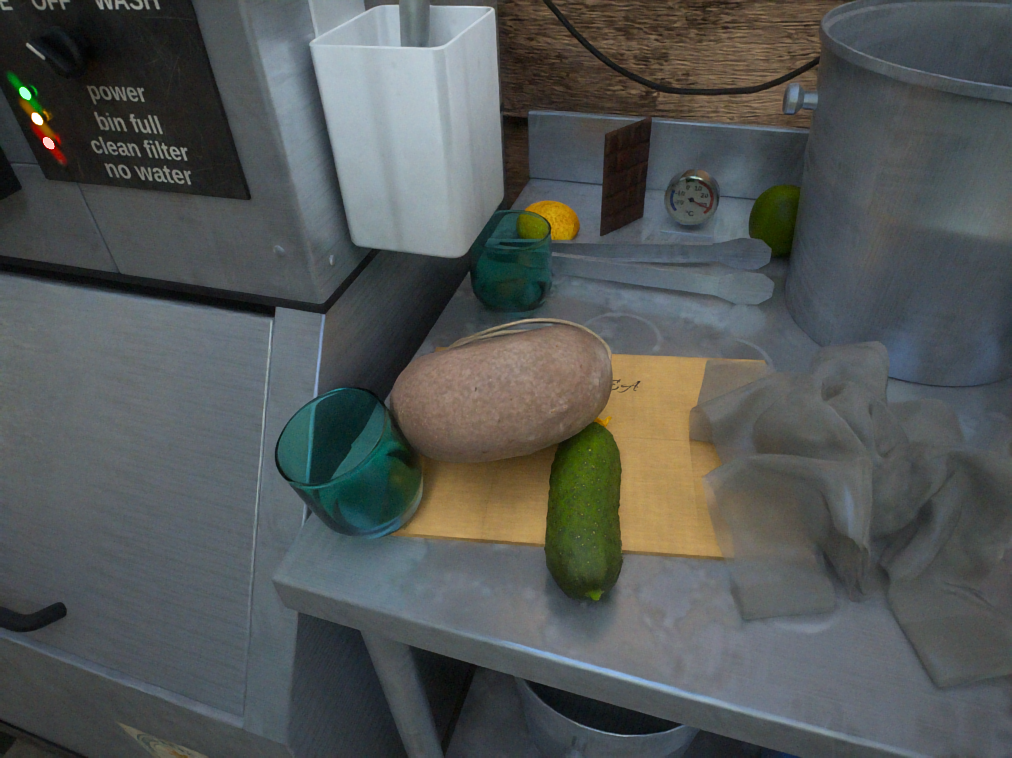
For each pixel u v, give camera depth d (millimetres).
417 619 429
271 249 494
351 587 448
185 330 562
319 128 470
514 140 944
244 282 525
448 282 759
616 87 847
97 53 425
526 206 847
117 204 514
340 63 432
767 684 385
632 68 826
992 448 510
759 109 806
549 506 449
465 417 420
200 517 577
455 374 425
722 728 394
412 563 460
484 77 482
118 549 608
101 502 608
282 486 545
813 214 569
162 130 449
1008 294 491
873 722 366
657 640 409
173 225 510
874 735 361
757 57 776
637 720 892
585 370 437
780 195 688
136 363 580
